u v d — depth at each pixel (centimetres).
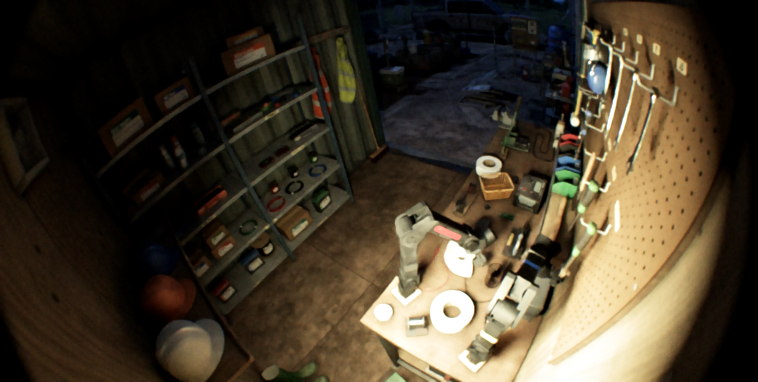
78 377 14.7
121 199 127.9
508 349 73.6
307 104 245.1
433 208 256.7
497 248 107.5
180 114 155.0
